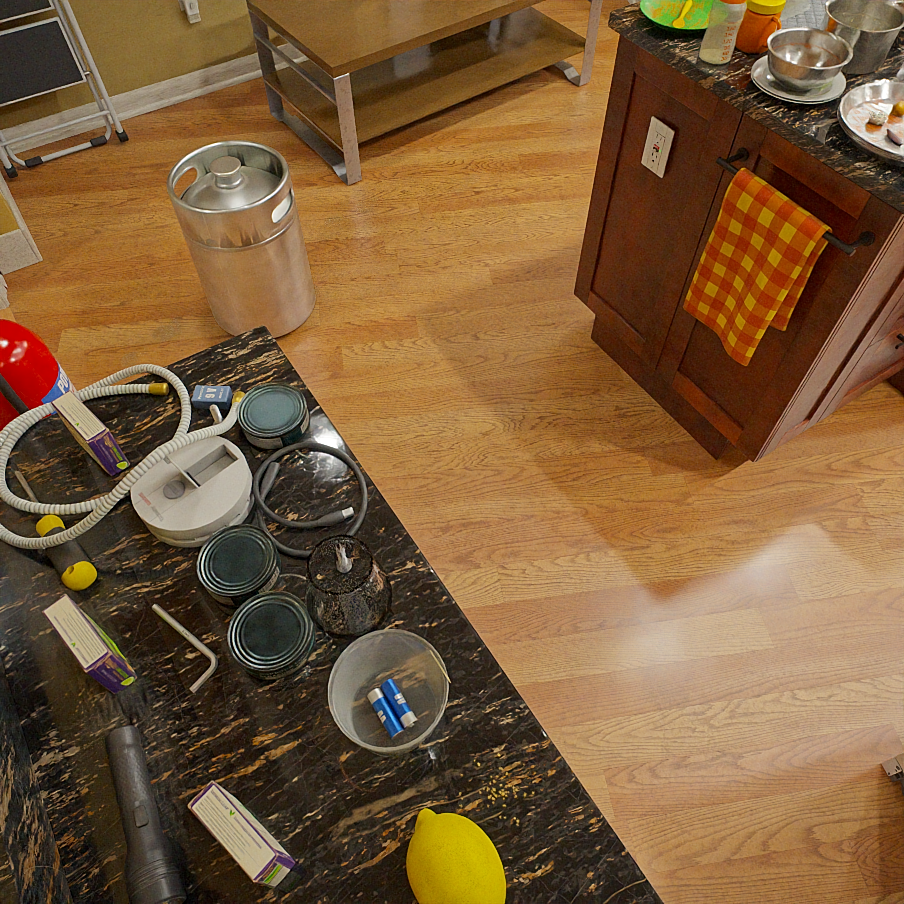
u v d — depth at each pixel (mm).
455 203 2648
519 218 2598
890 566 1819
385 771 698
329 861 655
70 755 707
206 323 2308
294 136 2893
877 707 1624
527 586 1792
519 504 1925
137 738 697
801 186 1388
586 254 2062
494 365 2203
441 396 2135
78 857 657
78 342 2263
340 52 2393
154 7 2770
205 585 774
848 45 1329
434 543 1861
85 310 2342
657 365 2019
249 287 2059
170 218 2605
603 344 2217
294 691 741
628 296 1998
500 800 683
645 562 1828
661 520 1896
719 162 1440
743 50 1459
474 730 719
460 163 2787
